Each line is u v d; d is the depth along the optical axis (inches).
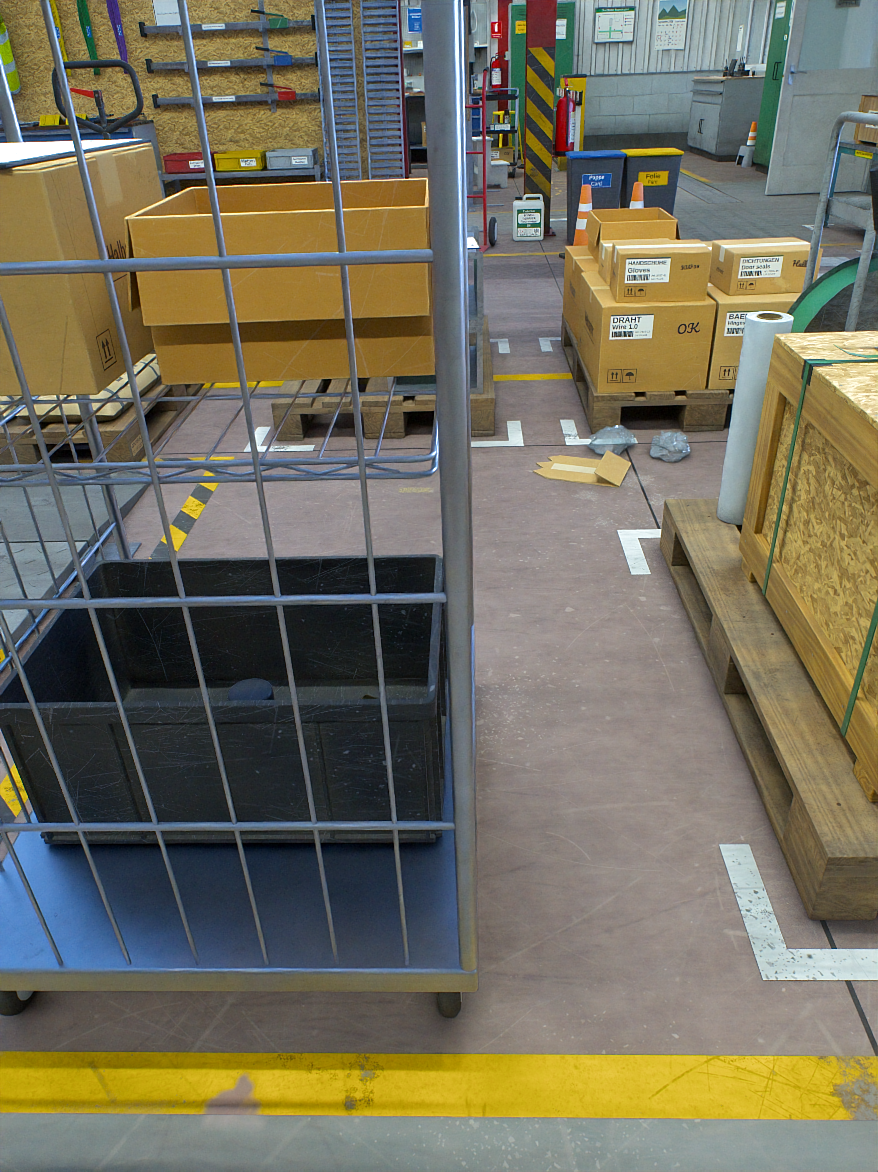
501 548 92.10
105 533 62.01
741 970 48.42
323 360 35.83
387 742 34.44
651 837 56.97
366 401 118.17
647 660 73.90
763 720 58.71
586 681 71.67
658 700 69.21
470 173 318.09
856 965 48.39
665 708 68.32
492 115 493.73
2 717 44.14
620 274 110.87
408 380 122.70
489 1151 40.75
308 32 237.32
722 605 70.66
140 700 60.26
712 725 66.38
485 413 118.65
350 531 96.75
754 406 76.46
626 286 111.60
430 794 46.83
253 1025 46.60
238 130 250.56
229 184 258.31
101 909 45.66
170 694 60.74
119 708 33.85
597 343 116.46
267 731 44.60
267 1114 42.54
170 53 240.78
